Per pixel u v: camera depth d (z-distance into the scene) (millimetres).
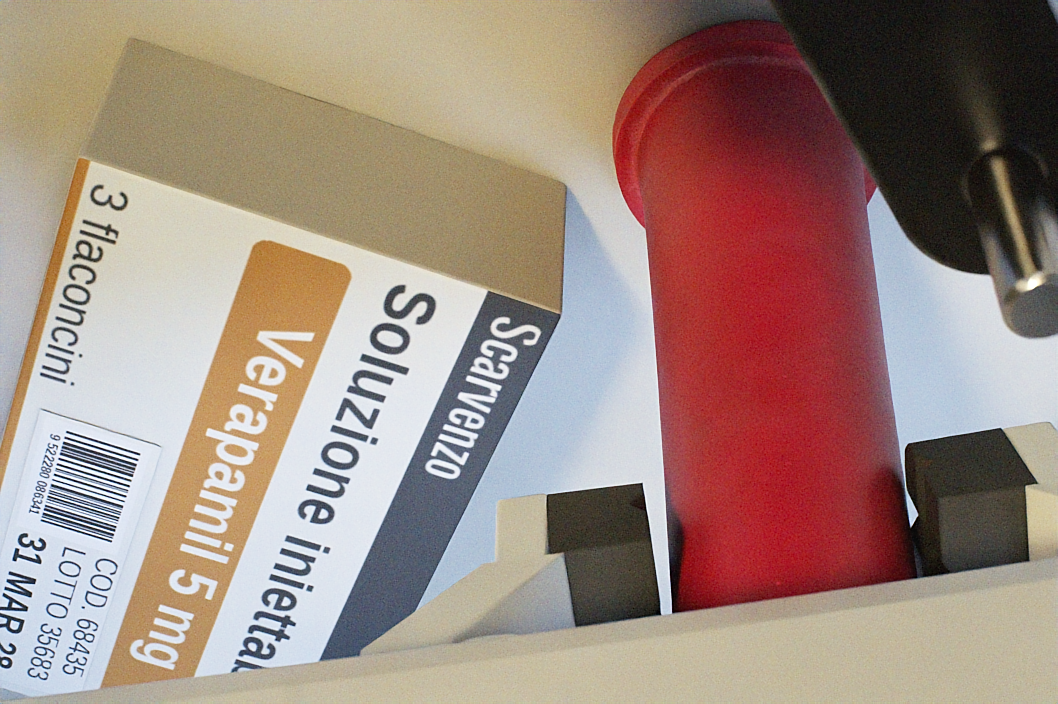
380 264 231
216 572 264
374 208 237
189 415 246
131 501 256
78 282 234
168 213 227
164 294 234
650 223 229
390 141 249
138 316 237
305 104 248
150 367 242
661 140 235
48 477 253
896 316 271
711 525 180
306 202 232
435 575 305
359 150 245
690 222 217
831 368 193
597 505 182
